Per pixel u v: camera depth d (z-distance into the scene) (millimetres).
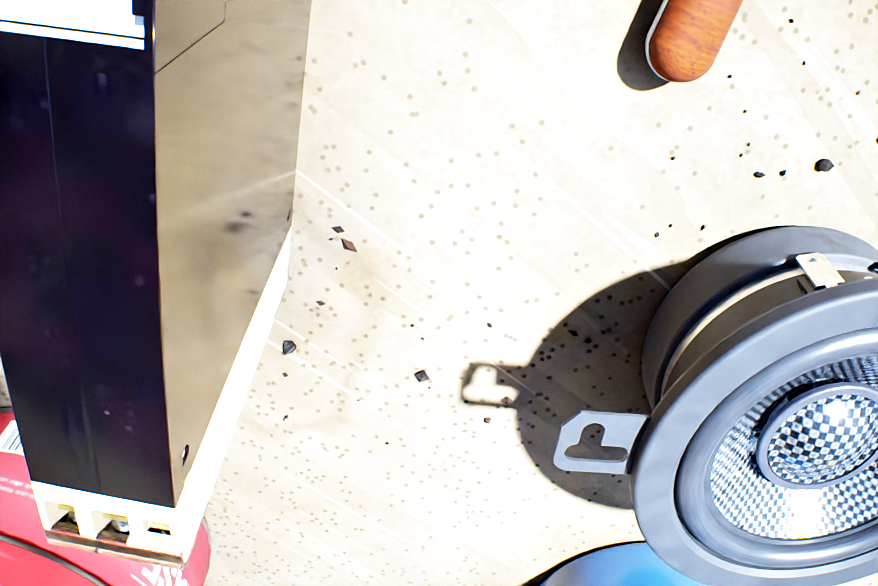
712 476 155
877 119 155
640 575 222
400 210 171
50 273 78
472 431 209
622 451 213
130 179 71
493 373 197
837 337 130
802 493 167
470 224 173
